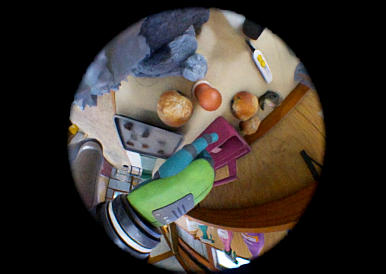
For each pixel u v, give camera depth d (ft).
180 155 0.233
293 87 0.371
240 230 0.319
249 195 0.800
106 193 5.742
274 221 0.180
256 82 0.465
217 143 0.650
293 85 0.348
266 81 0.417
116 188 8.050
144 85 0.403
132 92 0.406
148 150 1.071
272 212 0.291
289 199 0.258
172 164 0.203
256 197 0.695
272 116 0.761
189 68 0.277
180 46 0.174
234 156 0.828
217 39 0.216
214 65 0.380
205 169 0.226
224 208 1.033
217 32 0.173
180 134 0.832
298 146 0.393
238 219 0.497
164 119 0.513
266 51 0.196
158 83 0.428
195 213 1.082
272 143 0.752
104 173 5.049
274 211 0.284
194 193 0.185
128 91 0.384
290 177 0.399
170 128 0.820
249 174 0.944
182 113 0.492
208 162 0.259
